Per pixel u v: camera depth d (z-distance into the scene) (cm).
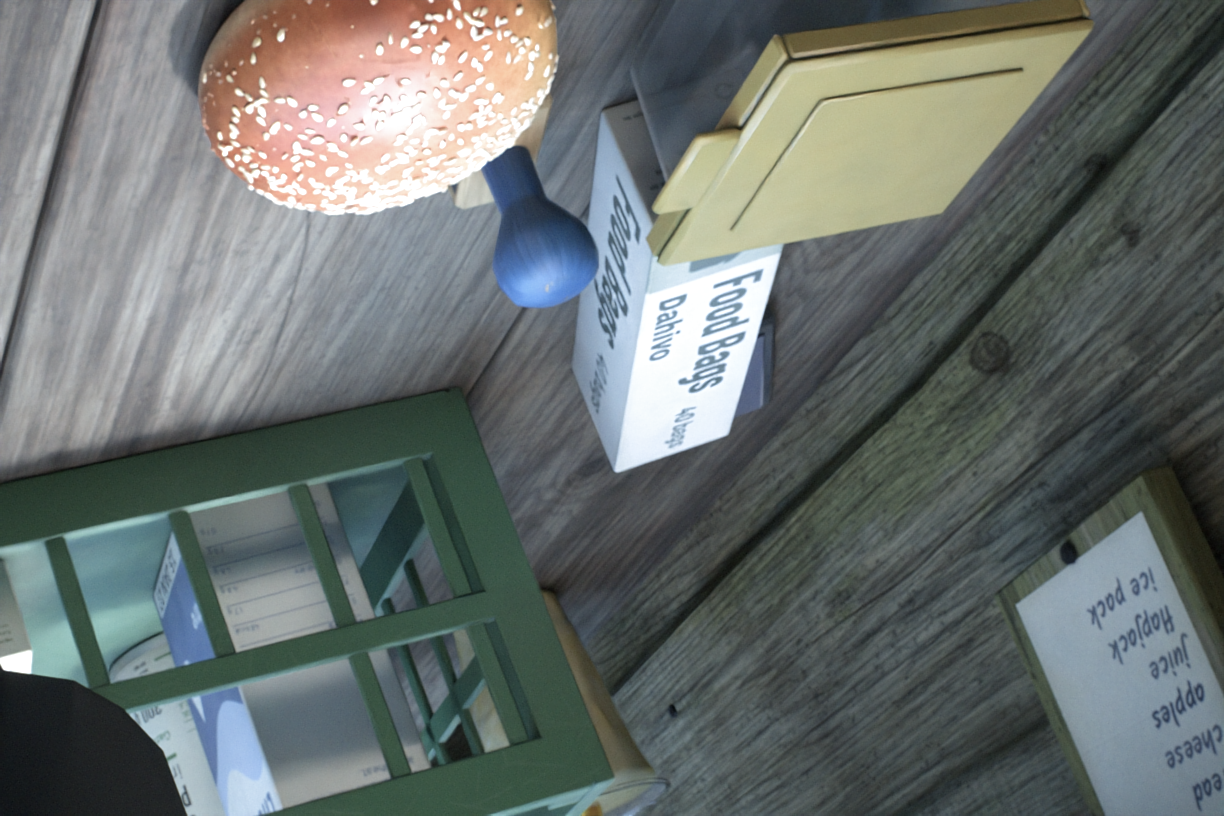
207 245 73.3
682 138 74.6
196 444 86.8
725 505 125.2
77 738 8.8
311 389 86.7
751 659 124.7
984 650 106.4
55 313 73.5
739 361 86.1
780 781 125.0
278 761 86.6
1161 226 89.9
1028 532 101.6
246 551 90.2
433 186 65.1
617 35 70.9
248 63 59.9
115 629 100.3
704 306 79.8
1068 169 95.3
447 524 89.9
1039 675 97.1
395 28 59.2
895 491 109.6
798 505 117.3
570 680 87.1
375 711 84.2
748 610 123.8
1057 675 96.0
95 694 9.0
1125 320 93.0
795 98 63.8
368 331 83.9
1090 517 92.3
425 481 89.3
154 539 92.7
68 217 68.4
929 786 112.8
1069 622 94.6
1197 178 87.5
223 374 82.6
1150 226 90.4
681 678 131.8
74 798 8.6
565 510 111.0
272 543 90.7
